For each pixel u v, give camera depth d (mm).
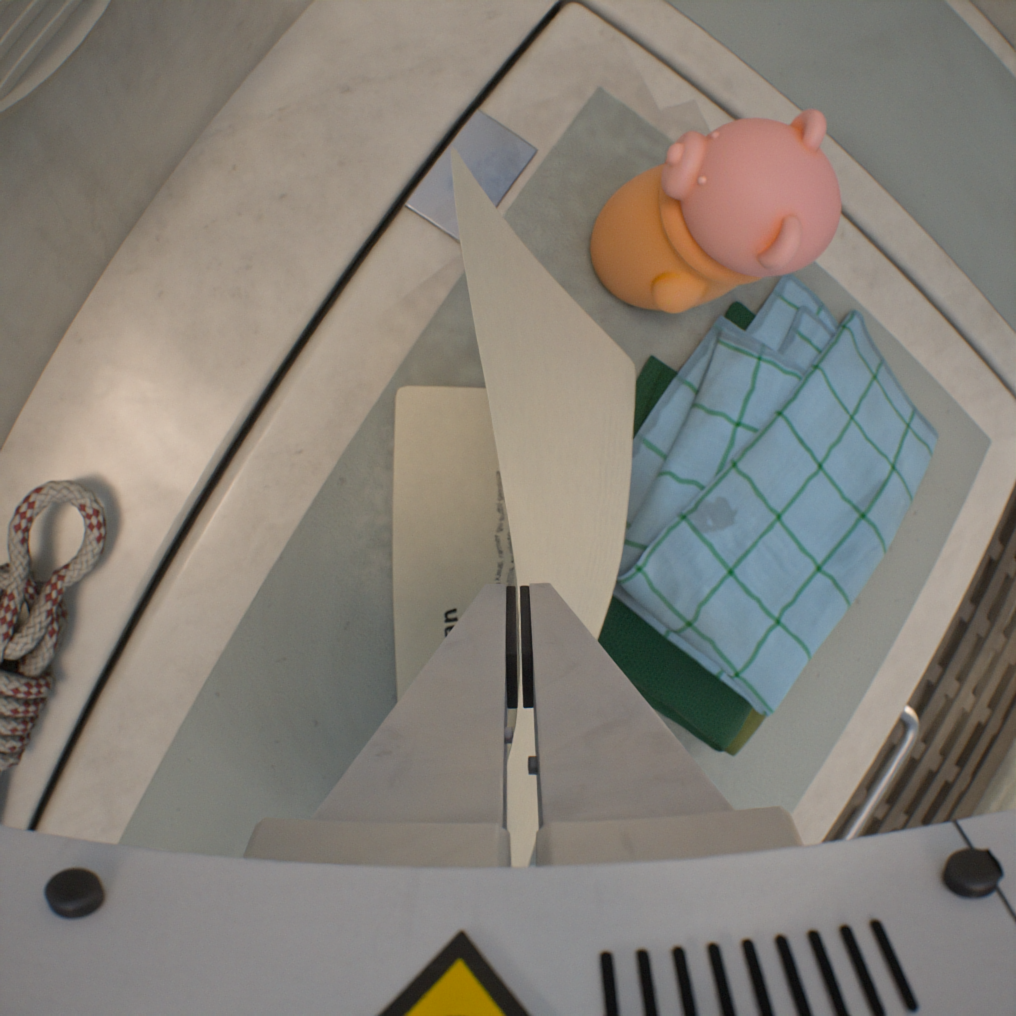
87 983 54
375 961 61
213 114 327
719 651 368
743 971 58
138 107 269
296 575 358
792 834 85
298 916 65
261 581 356
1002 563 921
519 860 308
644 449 378
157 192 327
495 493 374
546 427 262
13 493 324
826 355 392
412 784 105
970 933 57
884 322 422
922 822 951
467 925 65
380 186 352
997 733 958
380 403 360
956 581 451
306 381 353
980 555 455
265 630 357
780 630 382
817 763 436
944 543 444
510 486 201
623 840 87
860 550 390
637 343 386
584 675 136
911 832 72
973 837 69
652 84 377
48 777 339
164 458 341
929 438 422
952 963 54
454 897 68
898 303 423
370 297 356
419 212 354
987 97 432
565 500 275
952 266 432
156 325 334
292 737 364
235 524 351
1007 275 443
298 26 334
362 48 342
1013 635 939
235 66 315
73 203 271
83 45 213
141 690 346
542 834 90
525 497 223
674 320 390
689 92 383
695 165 257
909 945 57
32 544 329
